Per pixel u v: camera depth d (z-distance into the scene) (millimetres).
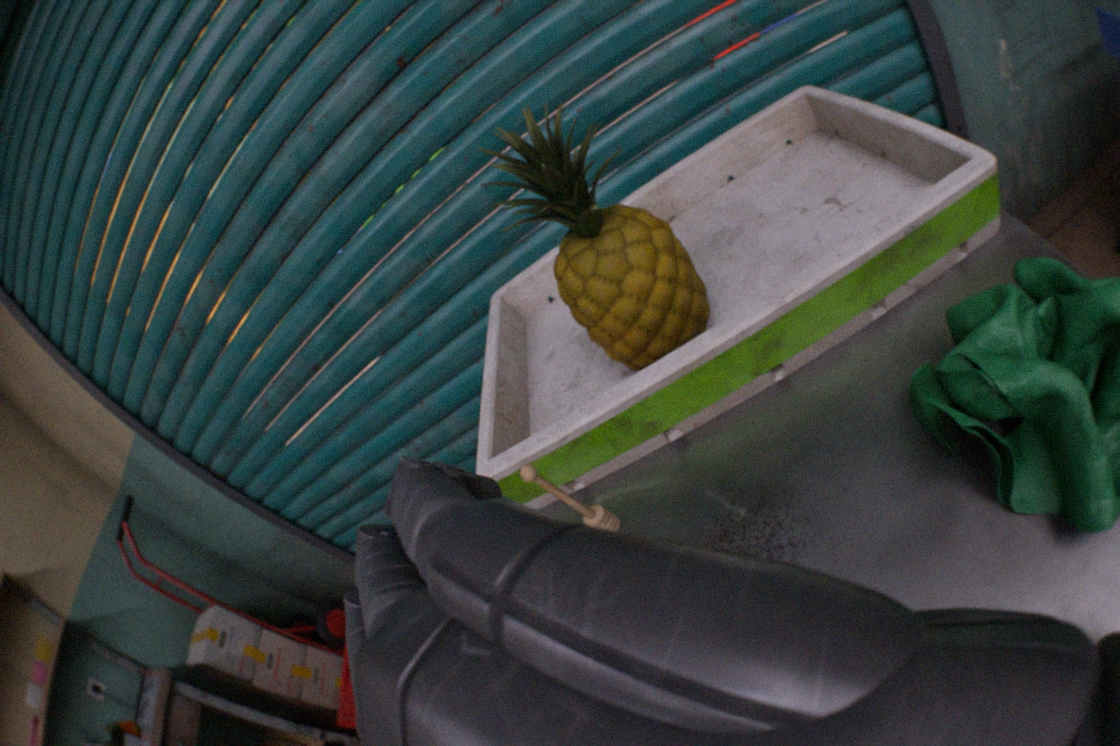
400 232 782
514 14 555
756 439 333
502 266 850
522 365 567
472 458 1206
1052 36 446
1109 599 89
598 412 355
